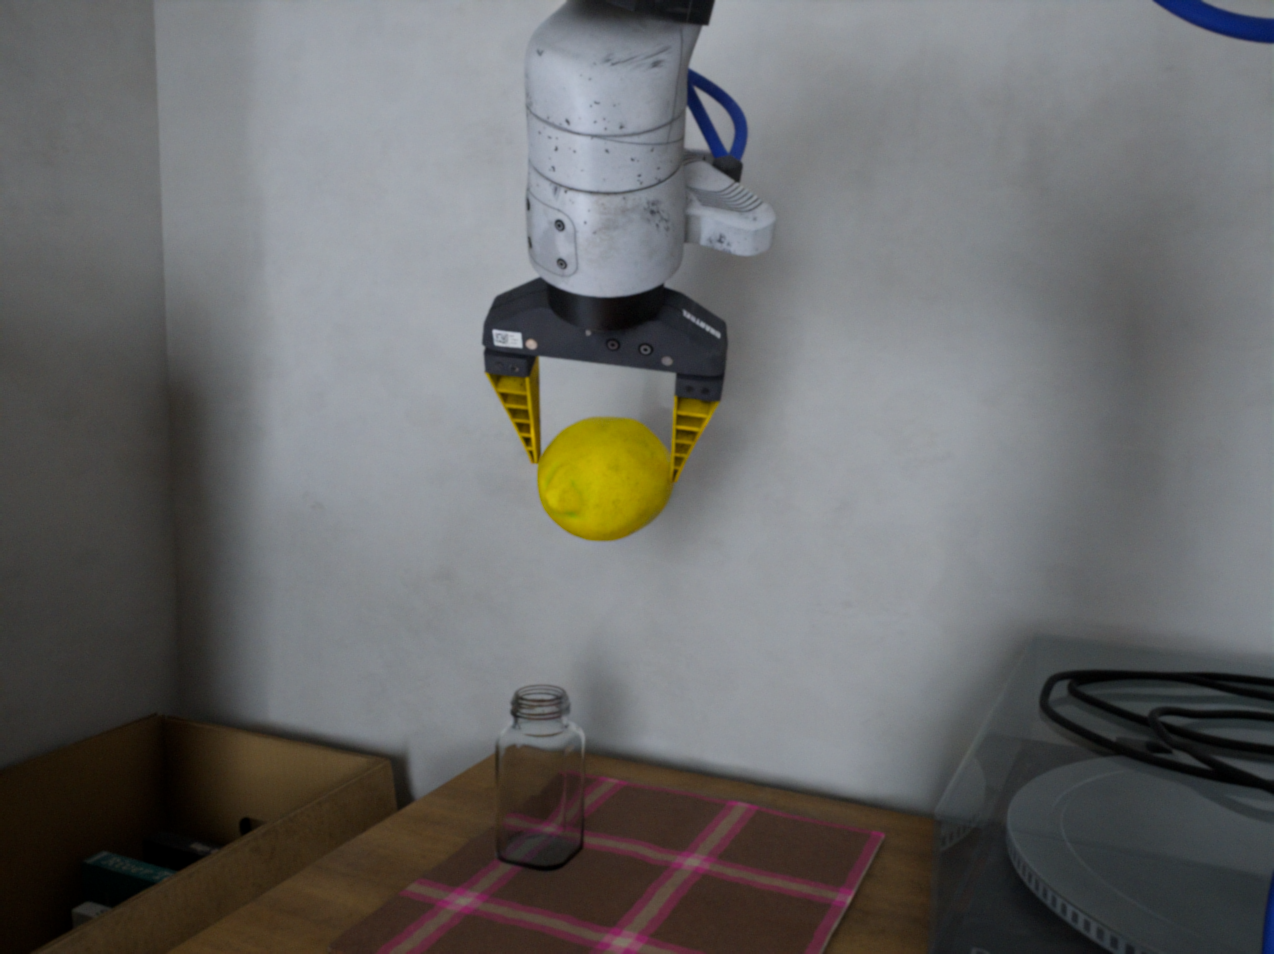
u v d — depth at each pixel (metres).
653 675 0.976
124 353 1.136
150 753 1.155
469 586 1.050
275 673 1.169
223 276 1.140
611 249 0.482
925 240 0.837
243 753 1.126
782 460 0.904
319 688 1.145
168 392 1.191
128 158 1.125
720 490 0.930
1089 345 0.796
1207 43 0.745
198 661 1.216
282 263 1.105
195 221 1.149
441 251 1.023
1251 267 0.748
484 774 0.912
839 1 0.845
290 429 1.124
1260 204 0.742
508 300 0.559
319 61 1.059
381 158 1.041
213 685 1.210
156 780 1.166
